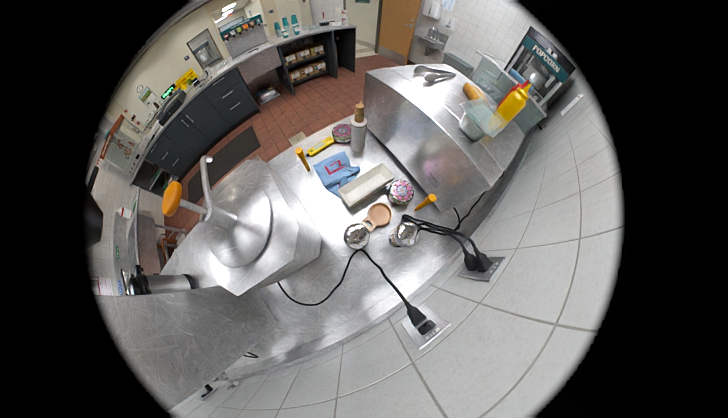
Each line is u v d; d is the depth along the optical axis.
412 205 0.535
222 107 1.286
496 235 0.313
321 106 1.803
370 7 1.291
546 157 0.279
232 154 1.636
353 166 0.560
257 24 0.673
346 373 0.213
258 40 0.946
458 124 0.305
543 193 0.213
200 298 0.220
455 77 0.381
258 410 0.115
